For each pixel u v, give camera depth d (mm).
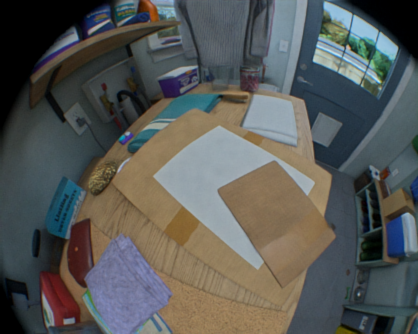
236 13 161
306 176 262
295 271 192
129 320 130
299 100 443
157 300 166
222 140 308
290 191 249
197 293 187
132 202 246
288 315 168
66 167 236
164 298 173
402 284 372
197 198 252
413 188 437
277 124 340
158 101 494
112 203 259
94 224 238
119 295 150
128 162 256
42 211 157
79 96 160
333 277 992
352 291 881
